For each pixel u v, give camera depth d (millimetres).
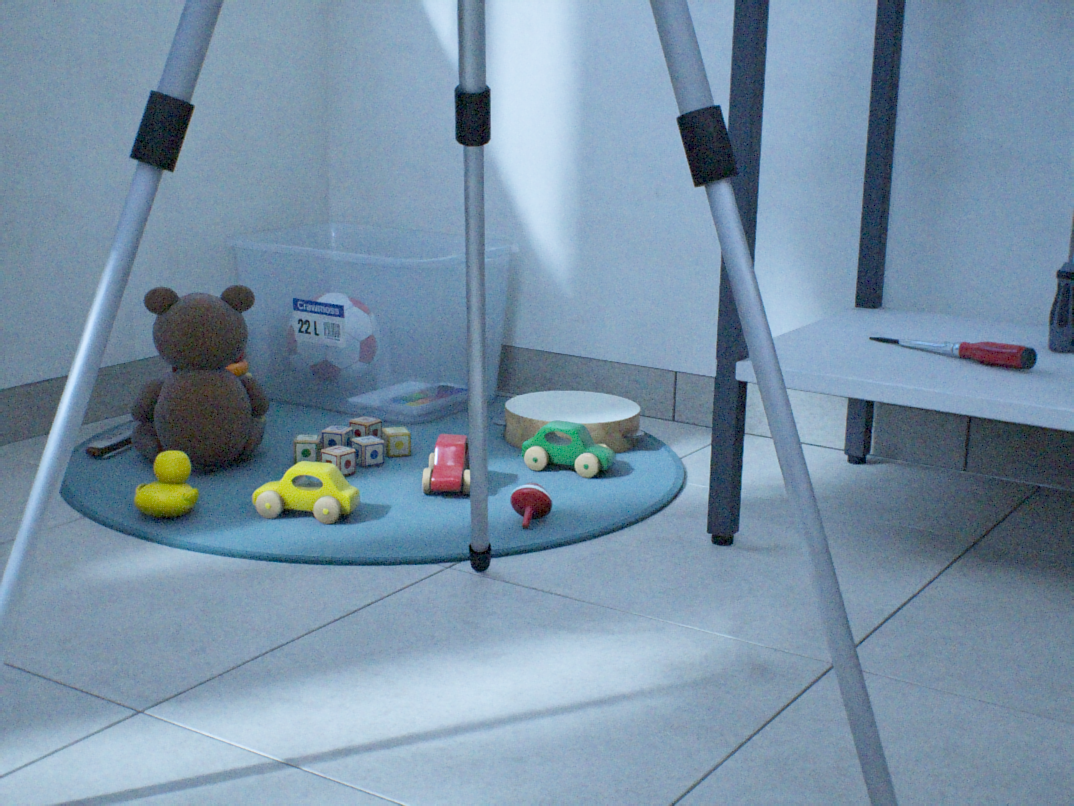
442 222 2522
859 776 1238
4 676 1386
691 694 1384
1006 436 2079
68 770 1216
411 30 2486
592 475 2019
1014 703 1381
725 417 1750
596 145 2340
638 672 1429
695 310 2300
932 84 2046
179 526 1793
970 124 2028
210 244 2418
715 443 1763
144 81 2254
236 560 1700
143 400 1976
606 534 1817
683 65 1053
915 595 1647
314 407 2366
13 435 2146
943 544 1812
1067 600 1640
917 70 2053
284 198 2548
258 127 2471
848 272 2158
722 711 1350
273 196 2524
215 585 1623
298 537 1764
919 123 2065
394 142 2546
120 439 2087
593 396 2272
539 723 1318
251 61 2436
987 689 1410
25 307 2132
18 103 2072
